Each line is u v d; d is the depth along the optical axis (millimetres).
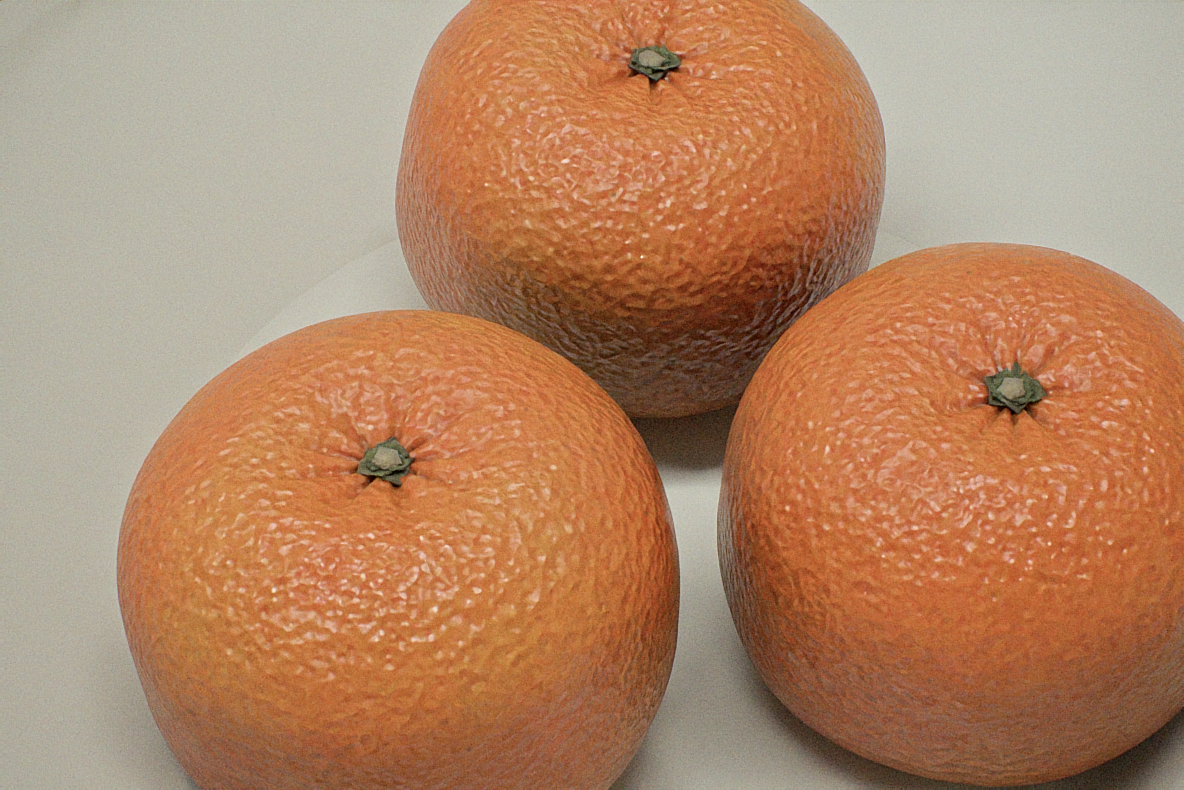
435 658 309
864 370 333
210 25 411
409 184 377
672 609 331
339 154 411
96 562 362
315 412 326
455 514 316
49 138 394
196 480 321
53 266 386
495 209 362
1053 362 334
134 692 348
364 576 311
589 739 323
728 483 343
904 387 331
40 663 343
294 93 412
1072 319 336
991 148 413
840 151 369
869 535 323
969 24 420
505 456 321
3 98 393
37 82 397
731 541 341
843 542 324
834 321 341
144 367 386
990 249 347
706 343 365
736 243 360
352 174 411
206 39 410
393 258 409
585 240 358
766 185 362
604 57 372
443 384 328
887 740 335
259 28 413
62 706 339
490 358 331
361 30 418
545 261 360
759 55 371
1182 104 406
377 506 317
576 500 320
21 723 333
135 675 351
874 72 421
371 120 414
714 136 362
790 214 363
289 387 329
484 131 365
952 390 332
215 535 316
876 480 324
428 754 312
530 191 360
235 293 398
